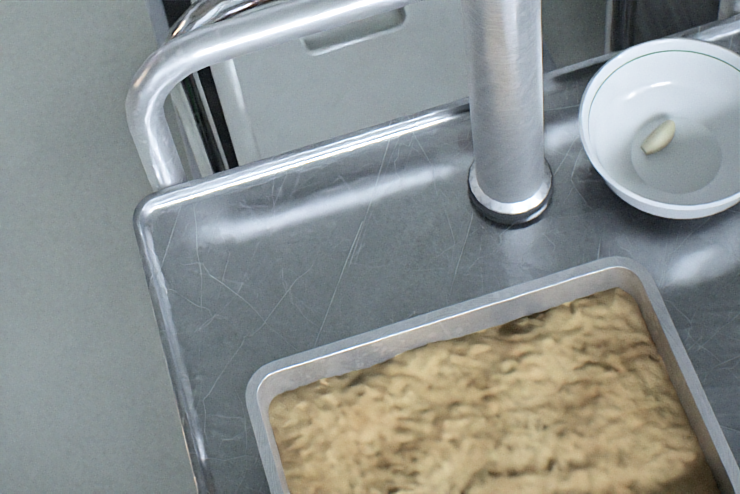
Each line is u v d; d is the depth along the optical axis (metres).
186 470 1.936
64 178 2.179
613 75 1.103
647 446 0.984
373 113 1.787
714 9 1.661
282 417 1.040
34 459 1.975
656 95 1.119
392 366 1.043
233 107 1.813
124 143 2.193
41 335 2.062
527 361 1.024
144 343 2.033
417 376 1.038
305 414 1.036
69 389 2.016
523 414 1.005
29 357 2.048
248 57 1.853
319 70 1.828
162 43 2.066
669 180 1.092
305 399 1.041
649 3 1.901
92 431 1.982
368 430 1.024
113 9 2.315
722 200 1.030
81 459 1.965
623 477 0.978
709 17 1.686
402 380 1.038
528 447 0.993
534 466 0.989
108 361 2.028
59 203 2.160
